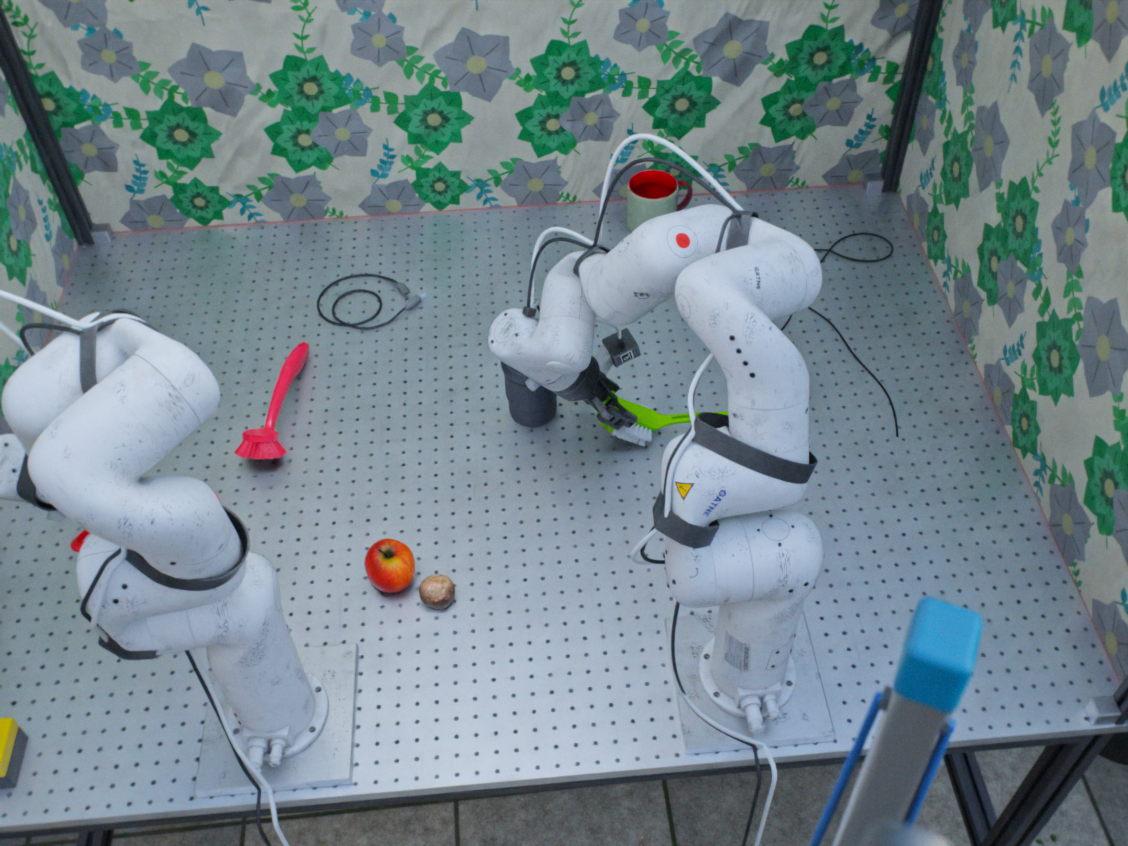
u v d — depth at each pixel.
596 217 2.108
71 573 1.587
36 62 1.831
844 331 1.893
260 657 1.239
